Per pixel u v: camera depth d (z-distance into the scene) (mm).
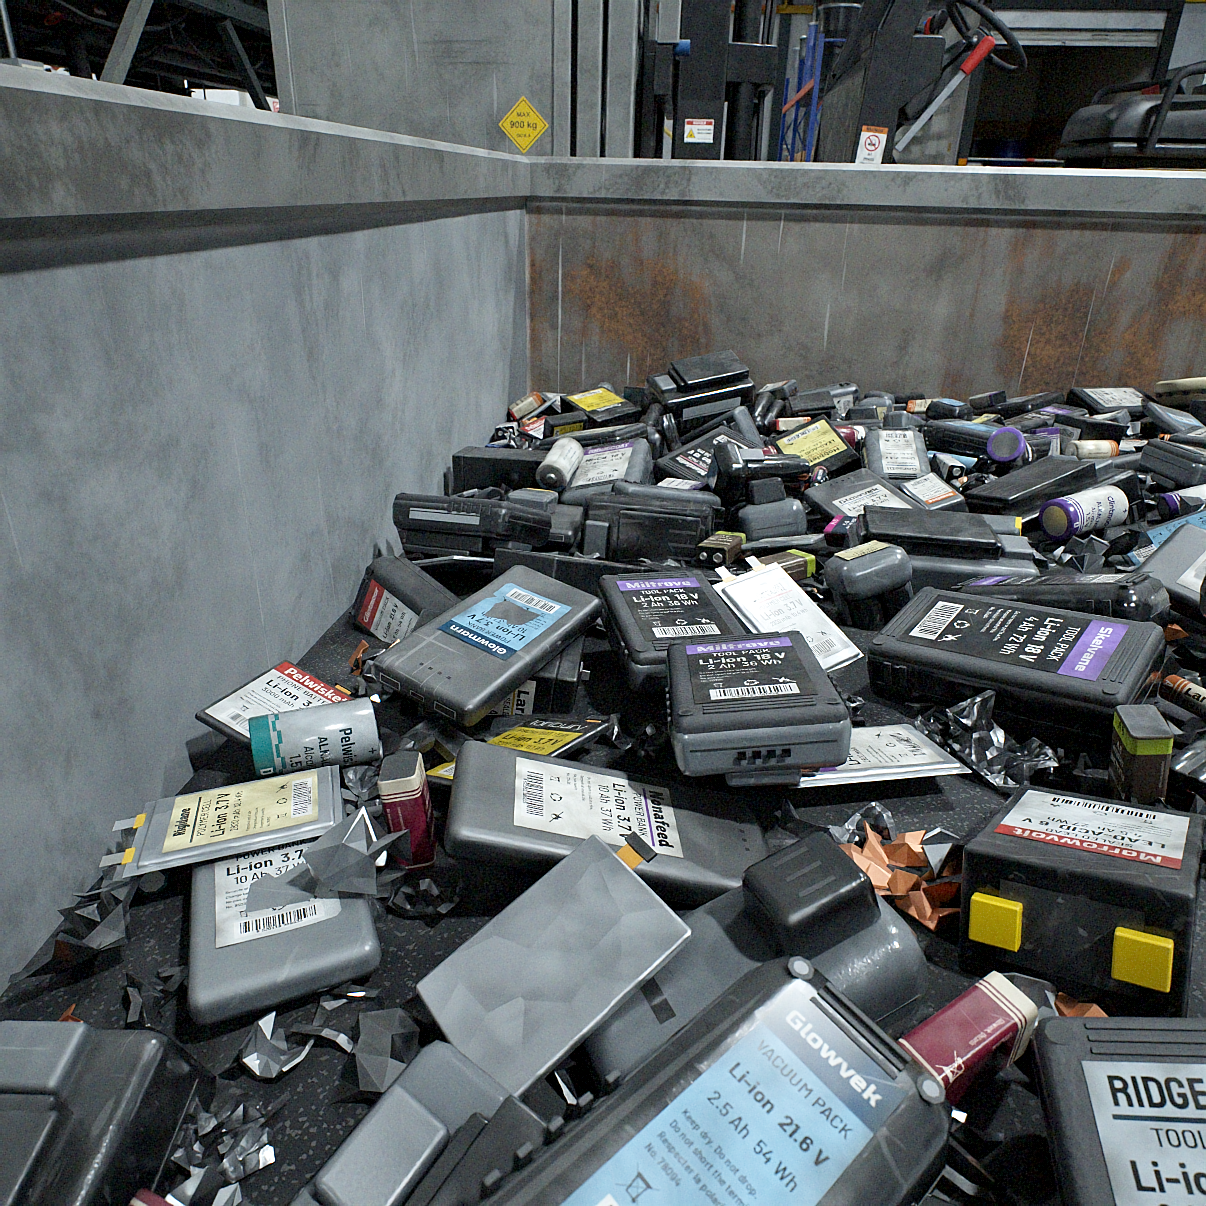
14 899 363
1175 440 925
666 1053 216
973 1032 267
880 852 381
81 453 386
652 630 509
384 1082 293
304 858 355
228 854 379
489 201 1065
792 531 802
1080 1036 248
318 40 2592
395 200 723
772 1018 224
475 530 687
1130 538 654
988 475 826
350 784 452
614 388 1414
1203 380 1173
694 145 2707
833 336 1347
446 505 701
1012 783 419
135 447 424
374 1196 230
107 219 377
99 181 367
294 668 541
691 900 354
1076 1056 244
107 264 393
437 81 2604
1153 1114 228
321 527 650
